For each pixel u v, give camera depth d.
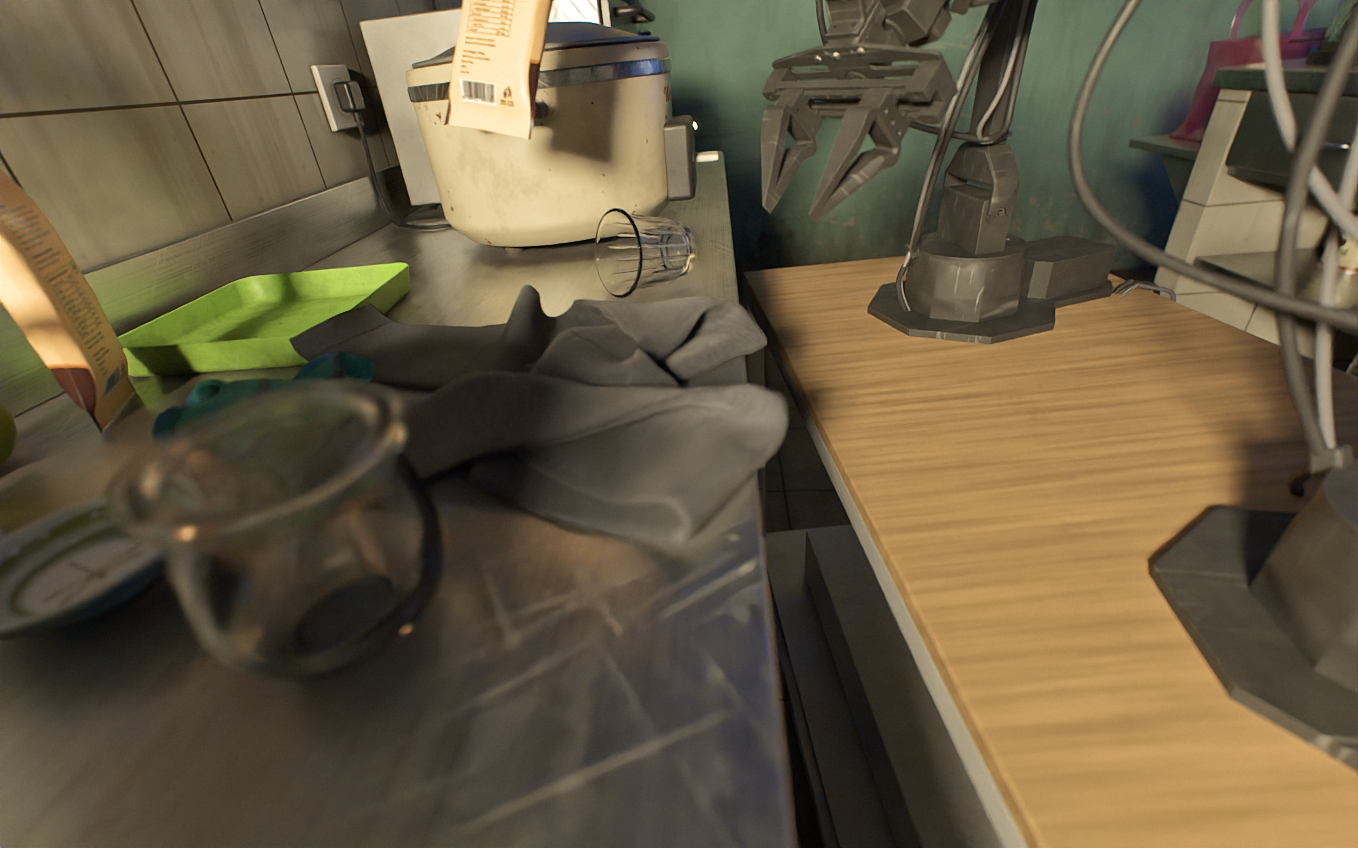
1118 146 2.429
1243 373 0.560
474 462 0.331
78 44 0.537
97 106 0.550
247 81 0.726
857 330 0.728
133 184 0.579
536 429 0.325
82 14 0.542
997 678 0.323
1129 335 0.648
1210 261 1.334
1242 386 0.542
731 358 0.427
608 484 0.302
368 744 0.202
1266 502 0.415
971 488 0.459
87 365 0.412
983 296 0.678
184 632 0.254
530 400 0.343
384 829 0.178
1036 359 0.623
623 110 0.648
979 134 0.615
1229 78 1.233
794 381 0.659
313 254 0.812
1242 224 1.331
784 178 0.488
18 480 0.380
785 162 0.494
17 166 0.486
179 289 0.608
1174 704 0.302
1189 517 0.410
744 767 0.184
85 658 0.247
